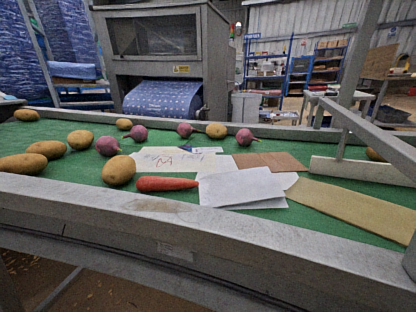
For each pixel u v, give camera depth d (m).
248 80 4.943
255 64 8.791
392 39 7.364
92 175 0.592
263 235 0.308
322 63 8.051
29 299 1.129
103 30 2.305
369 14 0.707
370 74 3.535
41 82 3.151
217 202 0.442
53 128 1.051
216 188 0.481
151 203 0.381
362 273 0.261
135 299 1.085
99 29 2.315
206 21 1.945
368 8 0.703
